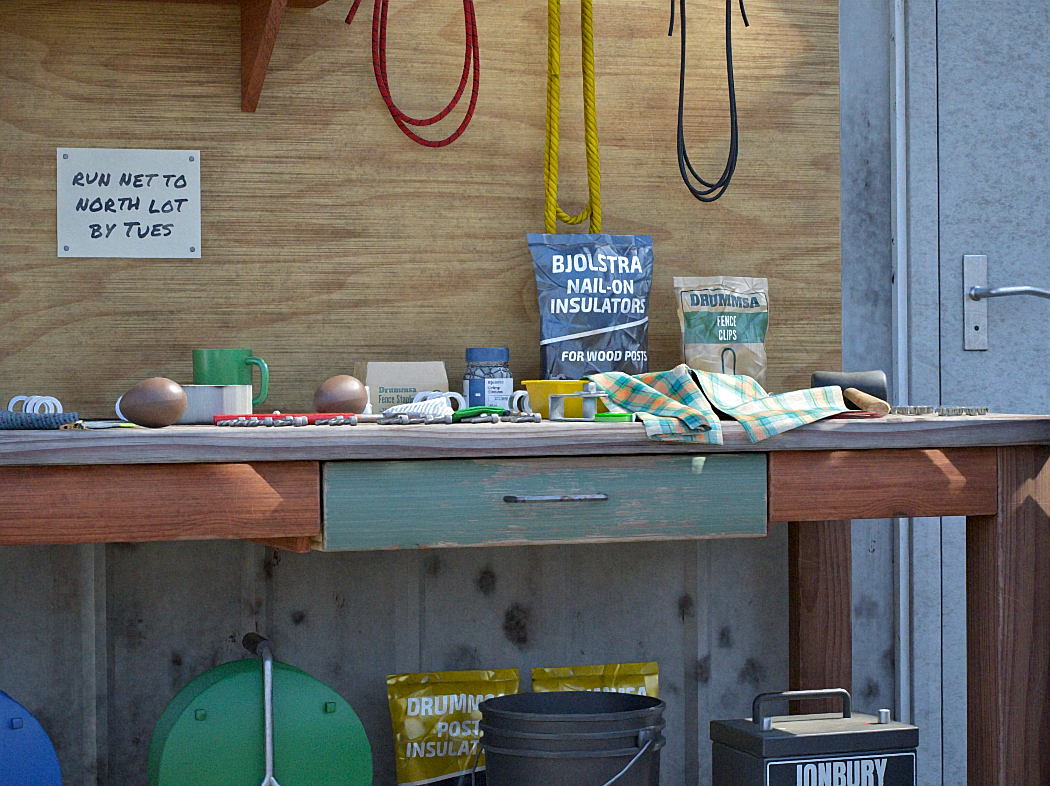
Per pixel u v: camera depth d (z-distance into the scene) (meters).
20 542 2.836
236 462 2.922
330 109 3.598
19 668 3.496
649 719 3.242
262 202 3.564
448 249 3.659
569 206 3.722
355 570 3.661
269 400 3.569
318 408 3.120
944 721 3.972
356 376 3.531
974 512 3.251
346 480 2.964
